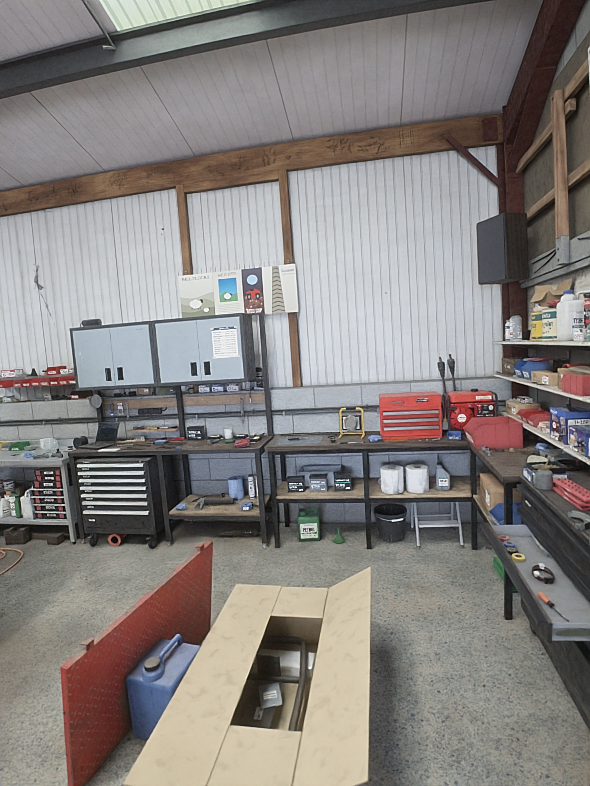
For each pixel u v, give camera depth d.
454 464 4.003
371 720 1.964
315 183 4.124
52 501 4.143
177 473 4.500
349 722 1.441
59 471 4.115
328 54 3.175
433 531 3.910
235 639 2.060
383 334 4.177
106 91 3.443
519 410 3.270
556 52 2.699
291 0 2.755
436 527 3.988
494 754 1.739
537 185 3.294
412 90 3.513
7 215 4.710
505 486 2.519
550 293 2.837
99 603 3.087
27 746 1.908
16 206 4.629
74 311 4.715
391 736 1.871
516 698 2.013
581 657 1.660
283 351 4.367
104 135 3.931
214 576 3.384
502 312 3.956
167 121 3.793
